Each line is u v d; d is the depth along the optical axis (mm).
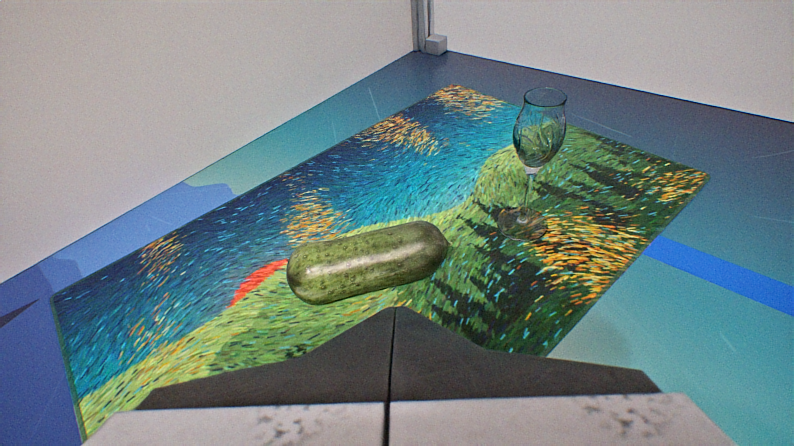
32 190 416
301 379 63
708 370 284
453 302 346
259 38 529
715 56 489
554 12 583
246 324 353
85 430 301
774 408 262
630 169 444
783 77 459
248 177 521
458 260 378
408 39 741
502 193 439
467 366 65
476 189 449
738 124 485
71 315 383
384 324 95
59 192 434
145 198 505
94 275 419
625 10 524
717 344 297
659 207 398
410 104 613
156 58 450
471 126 544
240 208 472
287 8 541
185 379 322
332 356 74
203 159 541
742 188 408
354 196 464
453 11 692
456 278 364
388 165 501
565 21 580
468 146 511
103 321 374
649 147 473
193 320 363
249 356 330
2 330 383
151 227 470
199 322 361
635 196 413
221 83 516
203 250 428
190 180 531
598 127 513
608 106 546
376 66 709
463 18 686
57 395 327
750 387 273
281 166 531
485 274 363
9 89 372
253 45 527
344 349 78
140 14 422
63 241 457
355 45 654
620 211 400
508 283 353
